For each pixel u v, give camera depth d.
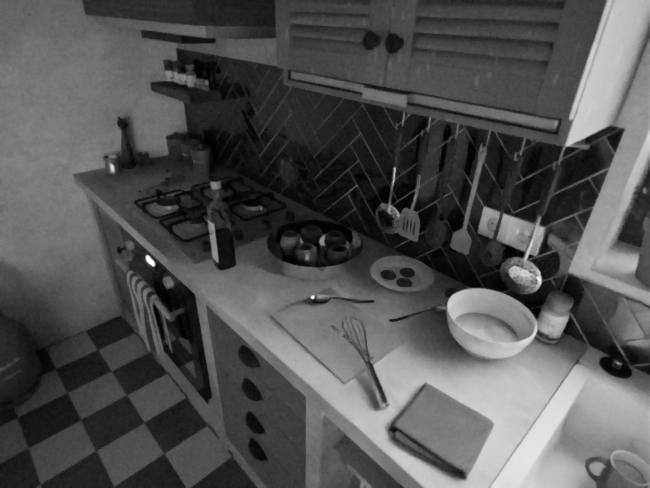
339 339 1.024
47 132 1.823
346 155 1.435
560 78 0.616
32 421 1.804
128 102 2.006
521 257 1.089
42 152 1.839
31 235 1.937
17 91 1.695
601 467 0.968
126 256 1.861
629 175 0.861
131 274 1.574
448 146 1.063
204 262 1.319
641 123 0.817
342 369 0.939
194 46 1.939
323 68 0.958
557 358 0.997
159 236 1.457
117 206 1.660
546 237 1.023
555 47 0.607
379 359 0.969
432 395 0.872
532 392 0.904
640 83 0.798
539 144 0.961
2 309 1.974
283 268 1.259
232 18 0.984
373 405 0.860
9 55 1.634
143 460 1.666
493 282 1.177
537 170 0.984
